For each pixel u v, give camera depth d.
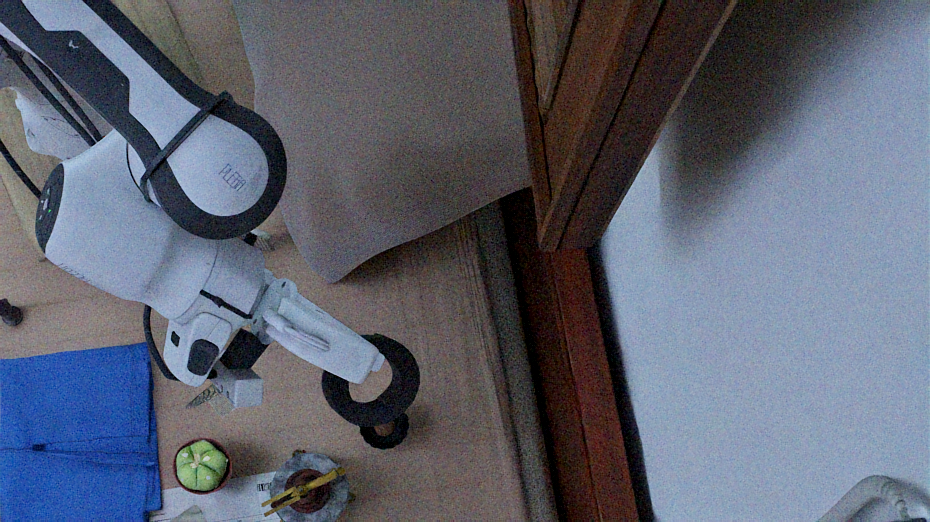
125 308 1.339
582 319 1.079
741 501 0.781
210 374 0.941
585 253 1.090
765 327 0.673
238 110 0.756
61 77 0.714
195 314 0.872
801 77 0.560
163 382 1.326
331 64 1.158
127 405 1.308
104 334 1.334
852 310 0.545
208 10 1.398
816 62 0.539
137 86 0.720
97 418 1.307
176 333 0.906
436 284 1.347
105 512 1.287
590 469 1.102
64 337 1.332
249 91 1.382
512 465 1.315
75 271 0.828
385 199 1.145
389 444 1.304
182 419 1.319
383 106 1.123
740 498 0.782
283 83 1.211
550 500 1.328
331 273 1.305
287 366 1.331
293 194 1.243
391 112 1.117
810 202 0.574
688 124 0.760
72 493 1.296
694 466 0.893
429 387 1.328
